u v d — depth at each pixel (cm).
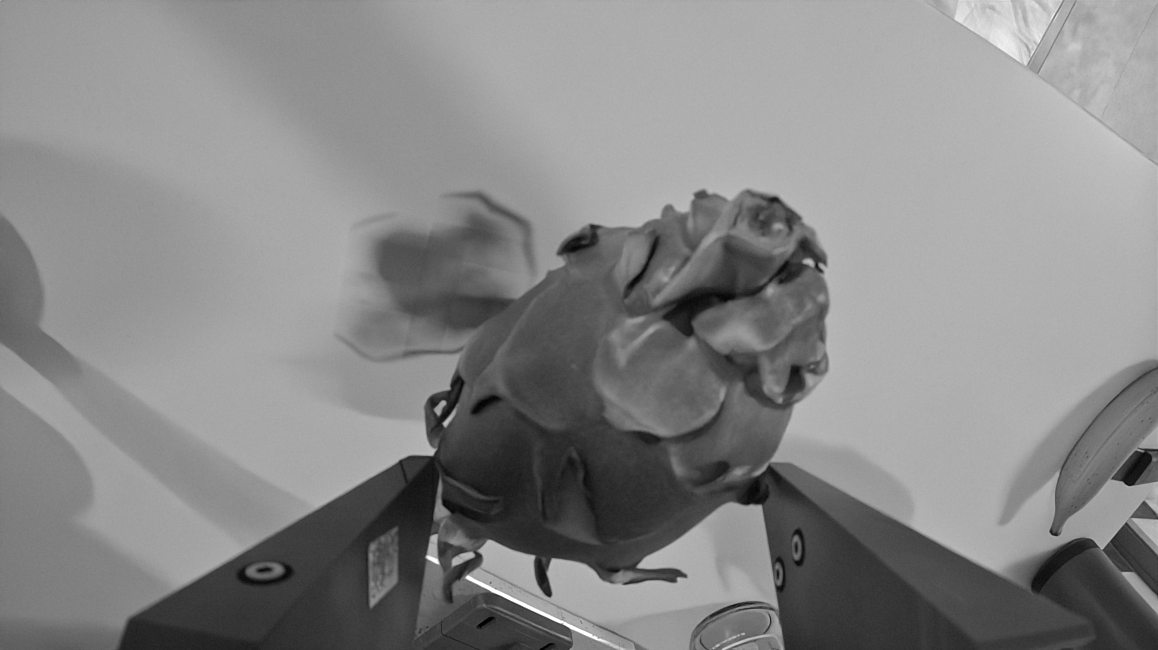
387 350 28.3
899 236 29.2
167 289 25.1
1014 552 46.5
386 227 25.4
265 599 7.4
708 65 24.0
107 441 28.4
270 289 25.9
